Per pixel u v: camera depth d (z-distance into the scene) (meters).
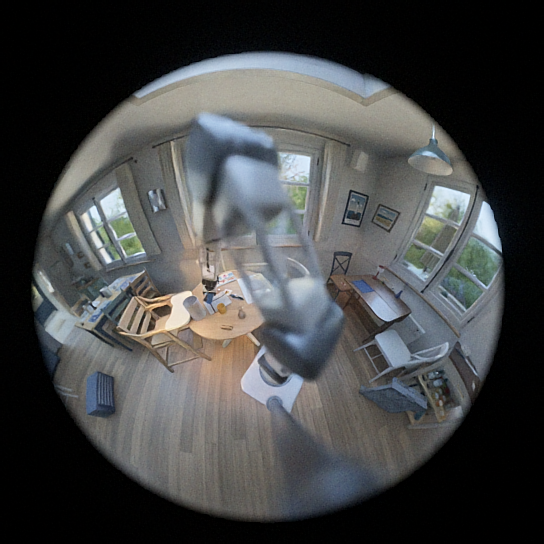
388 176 0.827
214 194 0.116
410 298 0.917
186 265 1.621
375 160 0.799
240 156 0.092
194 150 0.081
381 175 0.915
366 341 1.299
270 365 0.362
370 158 0.795
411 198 0.672
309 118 0.504
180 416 0.651
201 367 1.093
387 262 1.222
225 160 0.086
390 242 1.123
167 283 1.782
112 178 0.516
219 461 0.401
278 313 0.149
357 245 1.723
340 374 1.027
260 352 0.680
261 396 0.480
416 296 0.839
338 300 1.960
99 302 0.819
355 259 1.860
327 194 1.050
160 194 0.868
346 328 1.500
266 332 0.173
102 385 0.458
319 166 0.941
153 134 0.384
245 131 0.080
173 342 0.808
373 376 0.928
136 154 0.487
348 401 0.789
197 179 0.109
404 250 0.946
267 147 0.104
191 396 0.831
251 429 0.664
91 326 0.542
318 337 0.148
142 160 0.567
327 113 0.394
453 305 0.424
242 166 0.093
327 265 1.962
